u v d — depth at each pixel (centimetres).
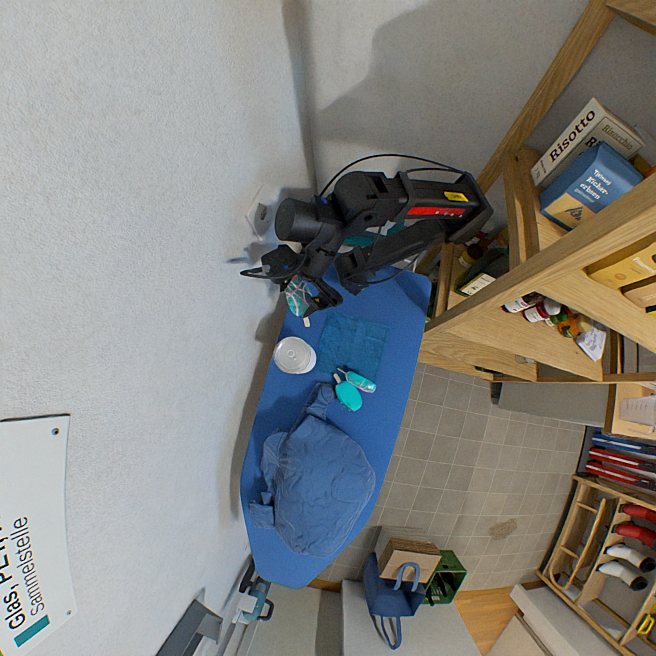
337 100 37.5
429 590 103.6
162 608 23.8
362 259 46.2
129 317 19.6
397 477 132.7
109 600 12.8
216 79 16.7
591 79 14.8
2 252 6.2
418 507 128.1
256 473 51.8
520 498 126.9
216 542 53.1
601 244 14.6
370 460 53.0
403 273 62.4
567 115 22.9
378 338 58.7
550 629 57.9
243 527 82.7
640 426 52.4
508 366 97.4
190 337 31.8
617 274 22.8
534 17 11.1
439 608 91.2
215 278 34.4
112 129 10.3
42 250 9.0
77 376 14.1
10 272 7.0
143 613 18.3
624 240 12.6
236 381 52.8
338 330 59.1
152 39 7.9
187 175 20.8
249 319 52.0
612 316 25.6
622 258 19.8
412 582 94.9
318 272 37.6
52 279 10.4
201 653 38.4
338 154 53.6
